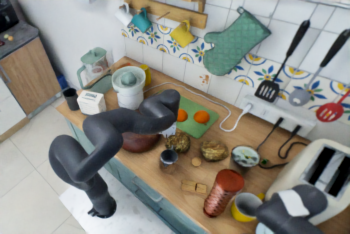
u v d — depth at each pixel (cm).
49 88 247.7
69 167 65.2
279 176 84.7
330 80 78.1
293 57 82.0
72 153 66.4
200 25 98.8
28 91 231.6
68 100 128.2
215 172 97.1
